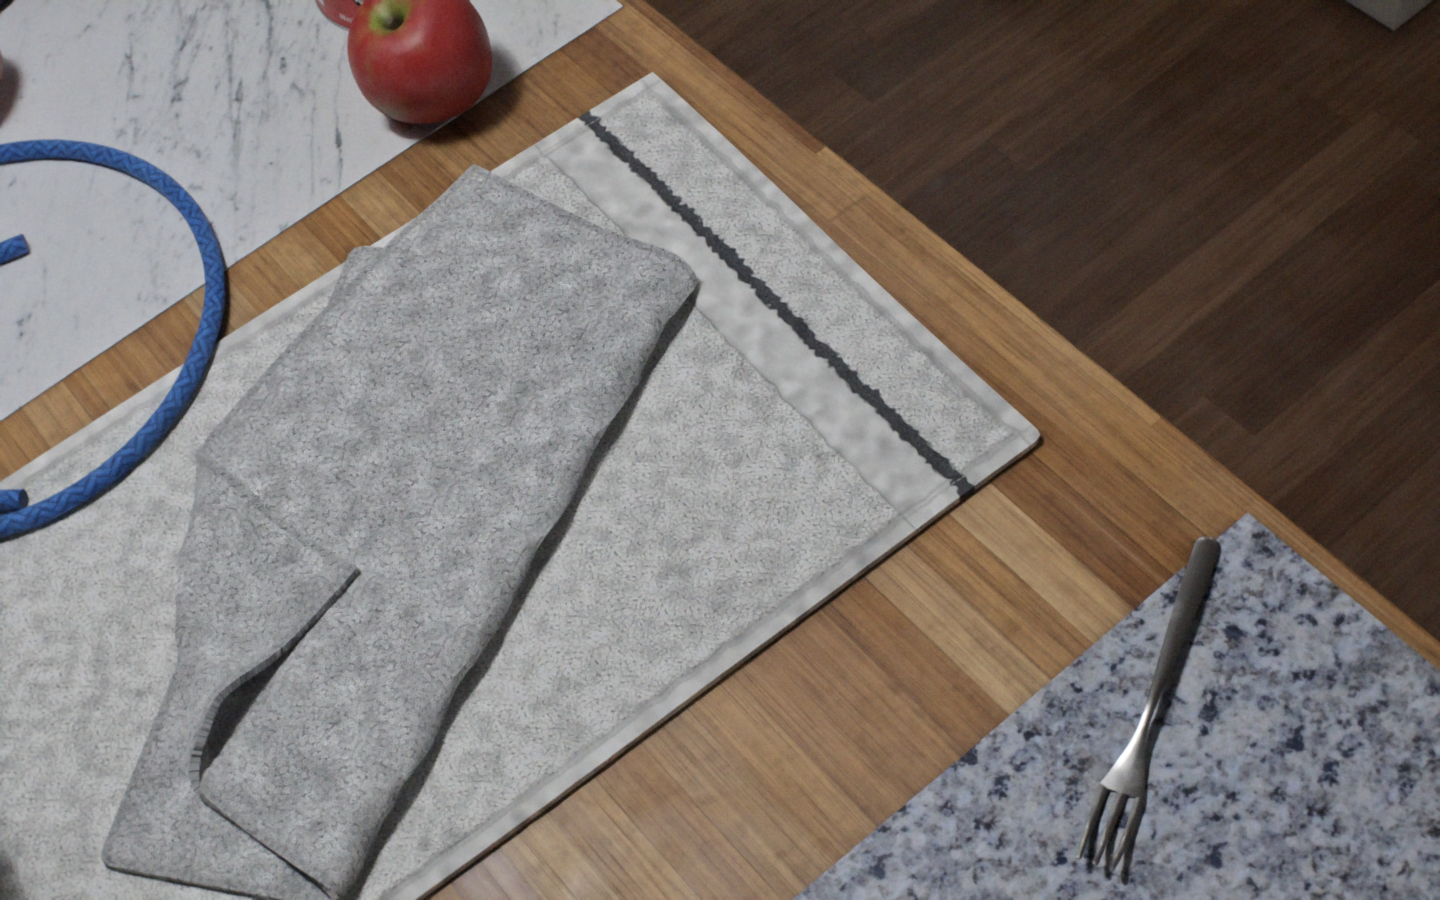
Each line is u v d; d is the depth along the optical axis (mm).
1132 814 710
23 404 888
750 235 888
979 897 702
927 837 718
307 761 754
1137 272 2007
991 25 2230
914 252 877
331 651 780
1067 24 2217
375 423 843
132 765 772
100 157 962
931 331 851
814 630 775
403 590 793
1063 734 734
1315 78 2127
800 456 817
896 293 865
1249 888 692
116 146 976
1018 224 2061
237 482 816
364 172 944
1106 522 787
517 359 854
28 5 1047
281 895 729
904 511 796
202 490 820
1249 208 2036
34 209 958
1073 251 2032
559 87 962
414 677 762
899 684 757
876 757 741
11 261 940
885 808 729
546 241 892
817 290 866
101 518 843
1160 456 801
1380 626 743
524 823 741
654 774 748
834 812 730
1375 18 2161
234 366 881
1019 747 733
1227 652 745
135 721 783
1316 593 754
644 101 944
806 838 726
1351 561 1790
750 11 2290
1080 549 781
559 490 807
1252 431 1882
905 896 706
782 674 766
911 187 2107
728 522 803
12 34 1035
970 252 2047
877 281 870
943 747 740
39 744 783
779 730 752
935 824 720
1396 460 1845
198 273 920
